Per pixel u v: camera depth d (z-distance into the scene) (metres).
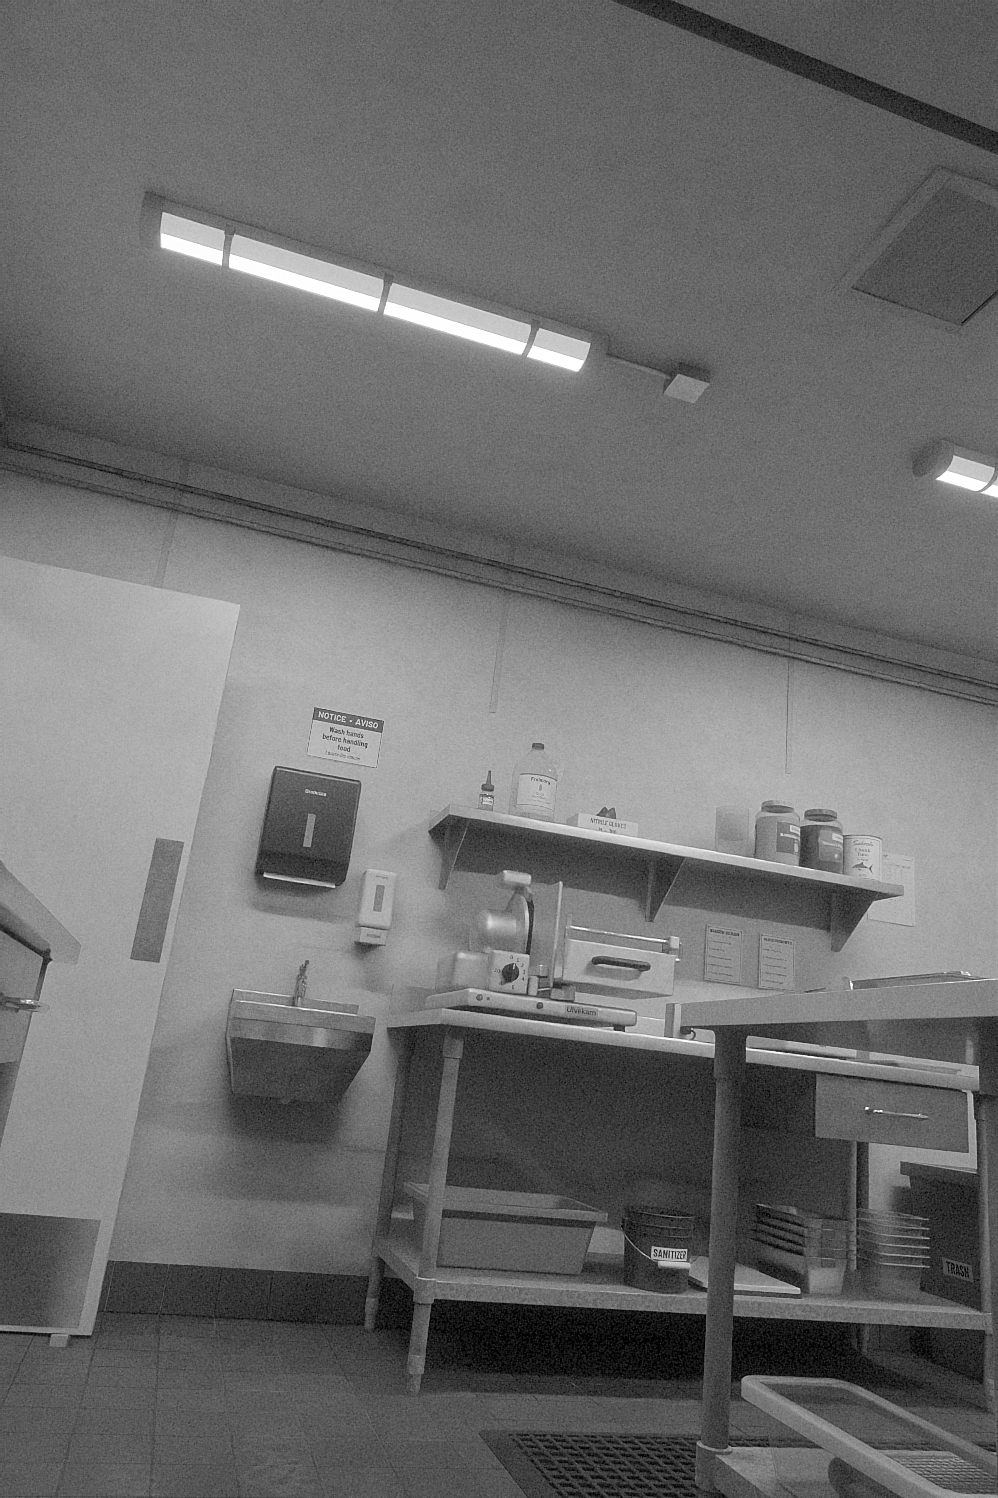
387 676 3.681
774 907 3.896
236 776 3.431
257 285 2.795
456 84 2.164
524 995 2.880
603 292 2.683
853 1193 3.688
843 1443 1.258
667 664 4.038
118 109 2.312
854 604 4.159
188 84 2.233
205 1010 3.213
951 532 3.582
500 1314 3.228
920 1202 3.602
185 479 3.647
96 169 2.479
